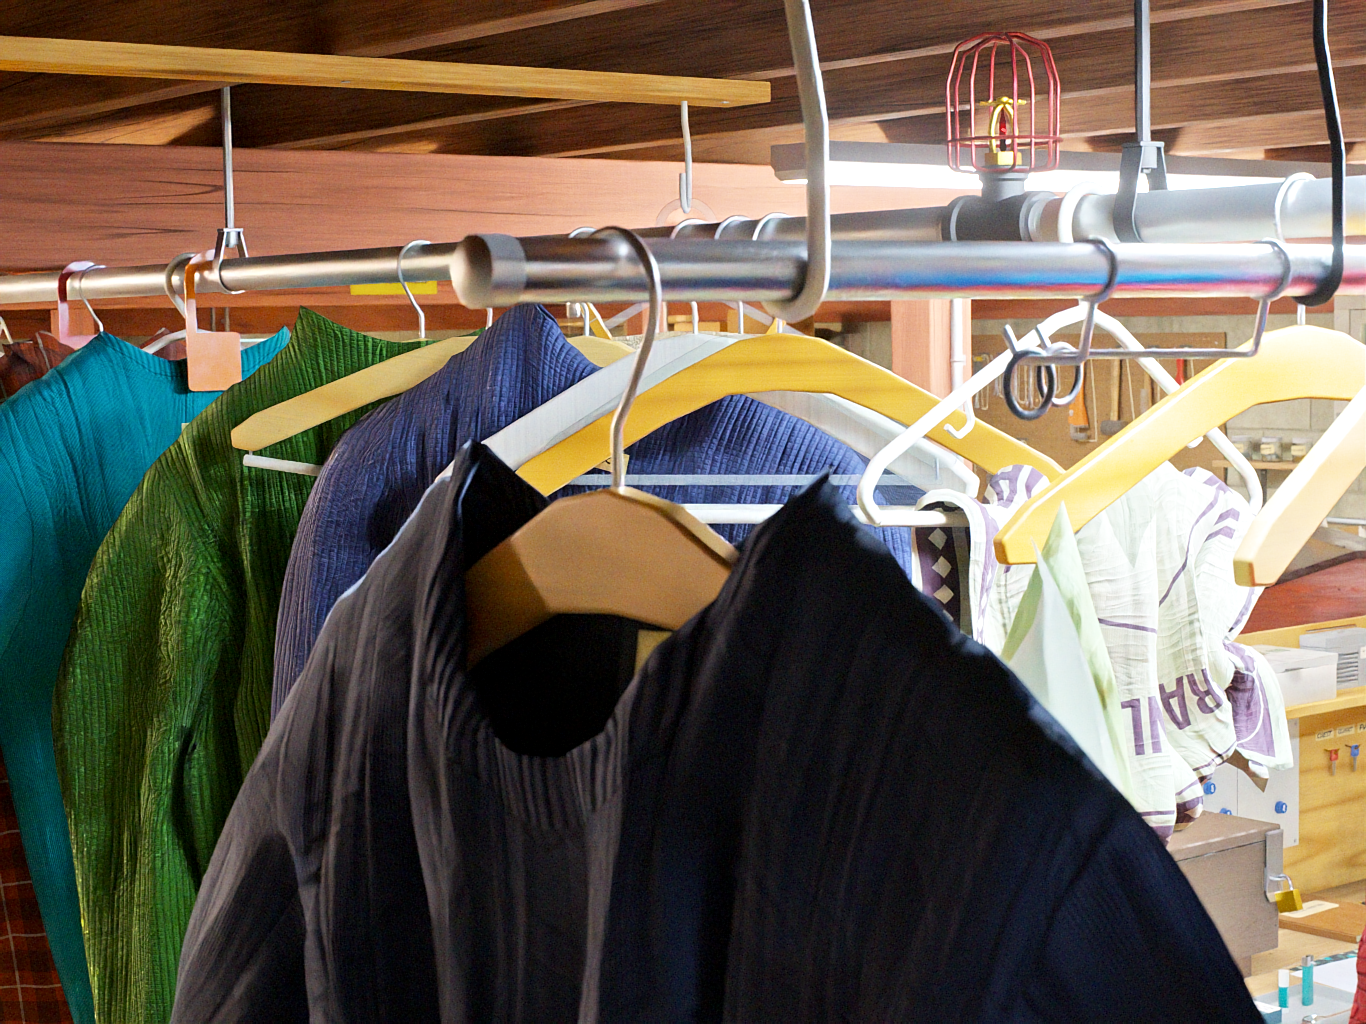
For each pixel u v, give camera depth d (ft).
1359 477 26.307
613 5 5.474
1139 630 4.932
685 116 7.186
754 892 2.350
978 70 8.116
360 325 36.559
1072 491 4.285
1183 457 28.126
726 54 7.102
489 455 2.909
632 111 9.660
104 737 7.351
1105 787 2.100
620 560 2.624
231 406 7.086
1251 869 12.685
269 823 3.164
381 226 9.809
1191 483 5.126
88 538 7.952
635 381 2.606
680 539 2.536
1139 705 4.951
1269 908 12.800
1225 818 12.978
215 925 3.278
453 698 2.723
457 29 5.857
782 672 2.339
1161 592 5.083
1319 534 22.000
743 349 5.762
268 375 7.088
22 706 7.934
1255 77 8.825
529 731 3.014
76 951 8.070
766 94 7.254
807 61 2.733
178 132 9.955
